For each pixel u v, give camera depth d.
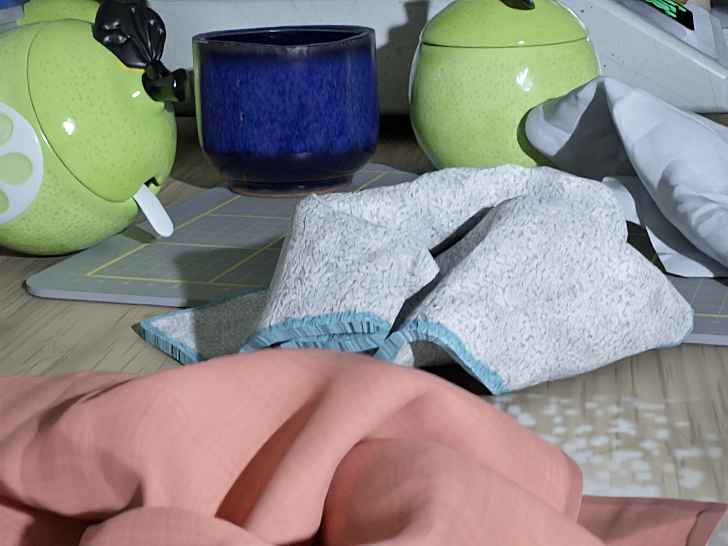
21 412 0.304
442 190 0.426
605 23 0.753
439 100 0.637
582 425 0.382
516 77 0.623
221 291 0.507
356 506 0.241
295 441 0.254
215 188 0.677
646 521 0.316
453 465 0.231
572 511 0.285
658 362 0.428
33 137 0.522
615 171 0.625
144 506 0.256
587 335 0.401
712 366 0.423
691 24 0.852
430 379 0.262
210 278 0.524
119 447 0.262
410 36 0.775
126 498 0.265
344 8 0.779
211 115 0.641
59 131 0.522
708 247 0.498
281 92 0.623
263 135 0.629
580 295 0.400
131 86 0.537
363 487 0.243
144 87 0.539
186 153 0.787
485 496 0.229
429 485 0.225
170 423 0.265
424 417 0.268
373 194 0.425
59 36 0.537
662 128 0.552
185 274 0.531
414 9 0.771
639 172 0.548
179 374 0.272
